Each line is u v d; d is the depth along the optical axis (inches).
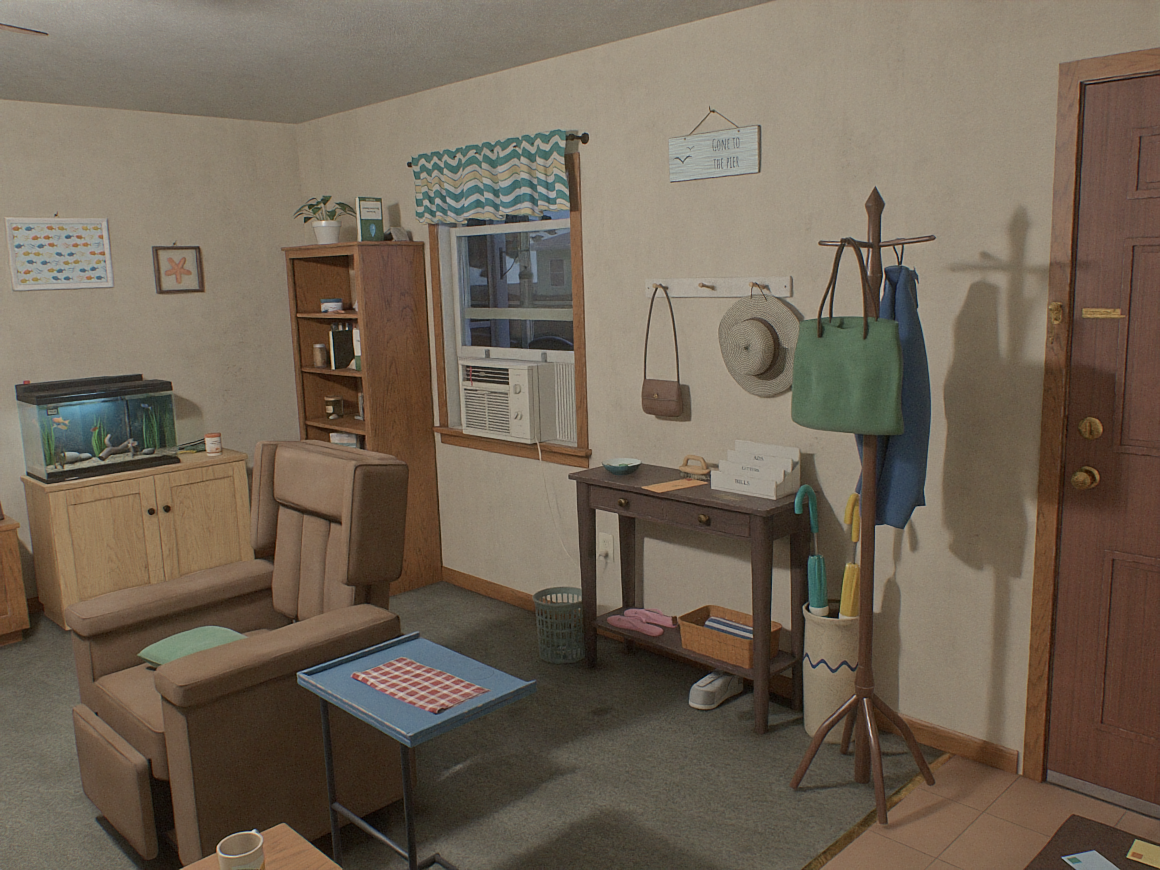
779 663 132.66
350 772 105.55
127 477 178.72
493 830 108.85
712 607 143.83
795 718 133.34
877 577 127.07
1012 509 113.03
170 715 94.37
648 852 103.83
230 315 208.23
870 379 98.76
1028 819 107.45
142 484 180.87
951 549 119.15
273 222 212.97
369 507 109.17
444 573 197.42
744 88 130.75
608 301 154.44
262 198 210.61
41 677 155.09
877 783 107.35
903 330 107.95
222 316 207.00
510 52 150.69
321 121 206.81
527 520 176.78
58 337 184.58
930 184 114.41
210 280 204.35
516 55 152.94
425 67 159.64
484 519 185.97
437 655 96.85
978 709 119.61
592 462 162.40
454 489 191.54
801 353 105.17
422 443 191.17
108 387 176.58
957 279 113.76
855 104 119.69
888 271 108.61
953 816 108.57
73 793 119.31
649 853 103.65
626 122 146.41
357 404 210.69
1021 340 109.52
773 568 138.88
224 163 203.88
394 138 188.99
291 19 127.02
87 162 185.00
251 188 208.62
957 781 115.83
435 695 87.52
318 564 116.87
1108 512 105.62
